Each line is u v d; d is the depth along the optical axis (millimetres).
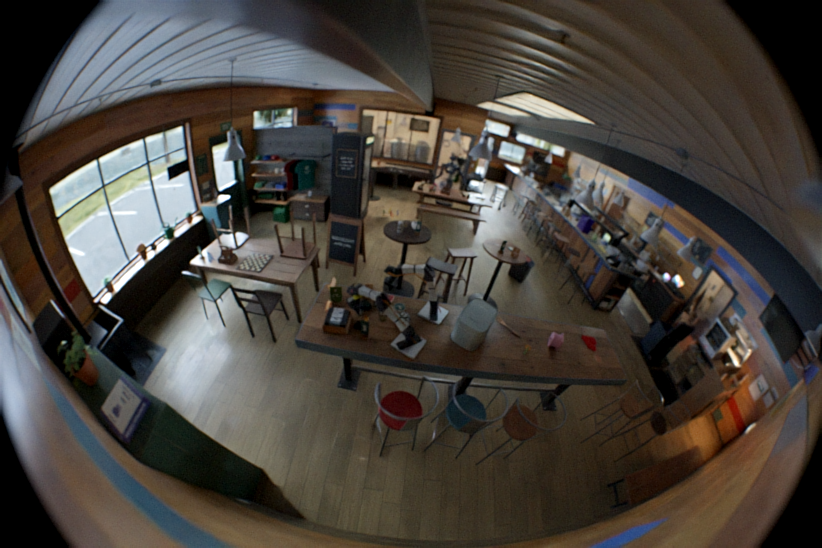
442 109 6467
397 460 2069
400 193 7600
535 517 1655
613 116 1607
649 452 2083
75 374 430
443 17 831
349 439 2152
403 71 904
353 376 2701
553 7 442
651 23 213
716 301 3712
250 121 4008
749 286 1957
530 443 2314
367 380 2703
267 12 154
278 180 4999
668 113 768
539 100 2427
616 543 391
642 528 416
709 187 1472
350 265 3994
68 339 499
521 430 1716
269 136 4302
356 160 4436
